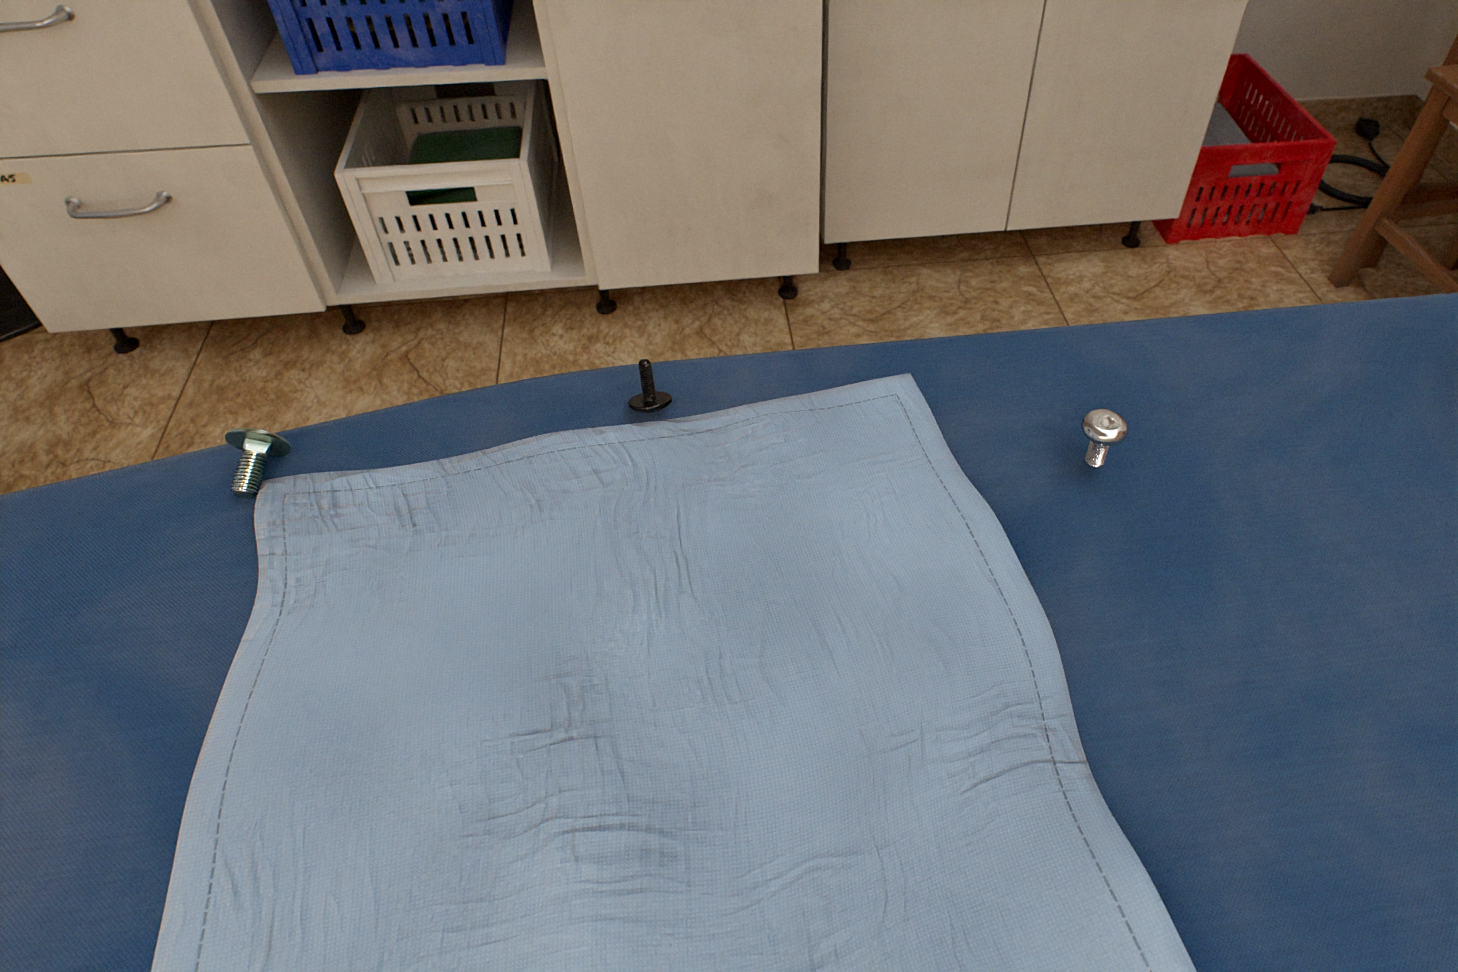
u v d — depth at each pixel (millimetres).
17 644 342
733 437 415
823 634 352
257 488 388
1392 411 442
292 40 1404
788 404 430
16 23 1254
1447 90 1643
